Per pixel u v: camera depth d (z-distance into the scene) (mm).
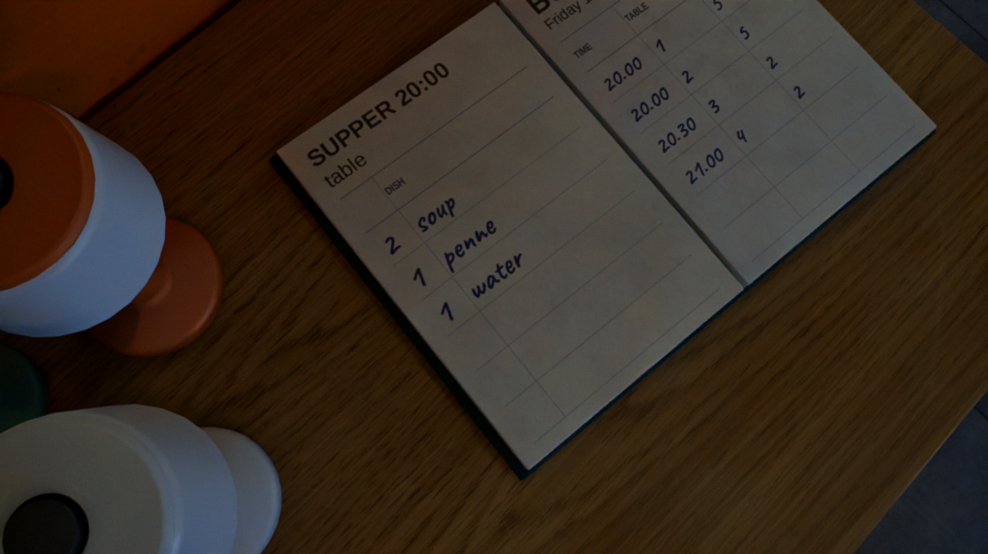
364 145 398
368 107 402
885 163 415
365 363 384
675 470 382
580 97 417
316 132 397
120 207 259
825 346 401
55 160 243
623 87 415
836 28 432
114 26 376
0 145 242
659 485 380
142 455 226
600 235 395
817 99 421
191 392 375
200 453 257
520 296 385
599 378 379
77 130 249
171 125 404
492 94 409
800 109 419
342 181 392
